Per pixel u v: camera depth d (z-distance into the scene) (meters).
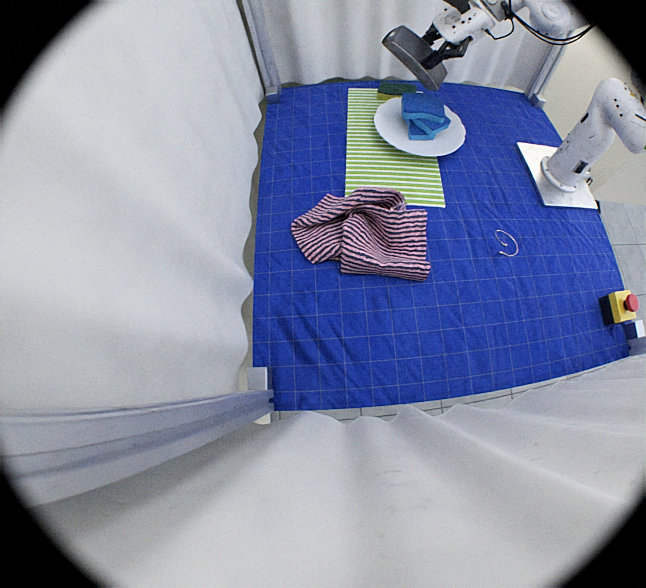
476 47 0.578
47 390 0.122
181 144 0.300
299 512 0.127
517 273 0.507
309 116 0.668
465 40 0.359
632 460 0.092
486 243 0.530
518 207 0.552
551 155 0.570
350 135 0.632
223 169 0.448
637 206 1.472
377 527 0.116
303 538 0.103
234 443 0.314
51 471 0.072
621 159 1.044
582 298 0.479
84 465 0.093
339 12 0.511
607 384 0.296
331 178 0.598
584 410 0.251
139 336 0.218
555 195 0.543
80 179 0.152
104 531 0.077
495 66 0.633
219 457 0.238
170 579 0.052
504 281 0.504
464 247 0.530
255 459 0.196
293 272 0.537
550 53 0.492
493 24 0.320
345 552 0.101
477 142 0.614
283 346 0.497
